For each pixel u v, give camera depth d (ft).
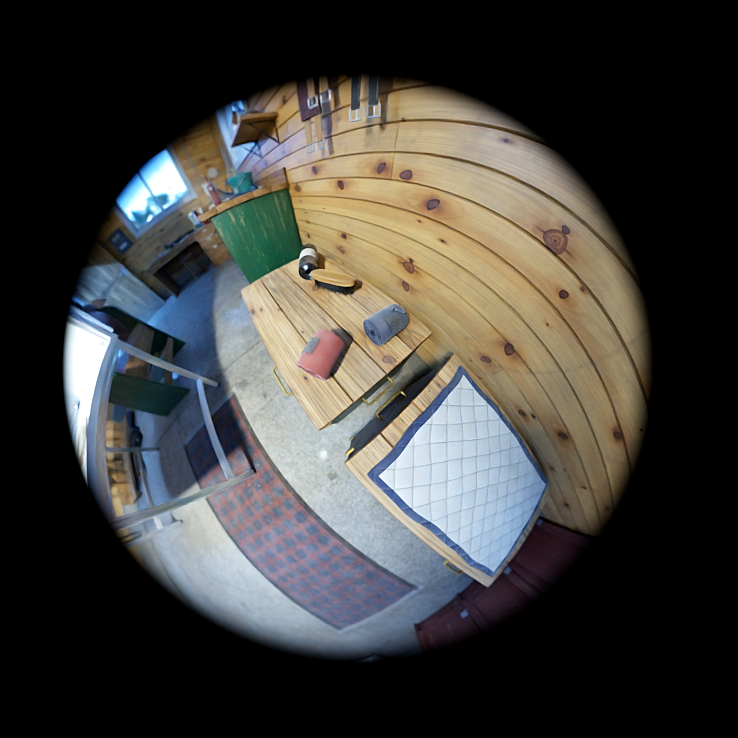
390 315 1.226
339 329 1.500
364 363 1.355
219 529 1.472
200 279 5.114
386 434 1.117
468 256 0.895
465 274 1.034
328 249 2.435
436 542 0.703
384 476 0.939
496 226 0.549
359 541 1.729
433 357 2.223
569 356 0.533
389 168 0.684
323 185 1.252
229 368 3.036
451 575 1.156
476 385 1.221
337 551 1.613
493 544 0.566
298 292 1.742
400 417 1.170
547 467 0.952
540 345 0.752
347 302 1.659
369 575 1.347
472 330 1.349
